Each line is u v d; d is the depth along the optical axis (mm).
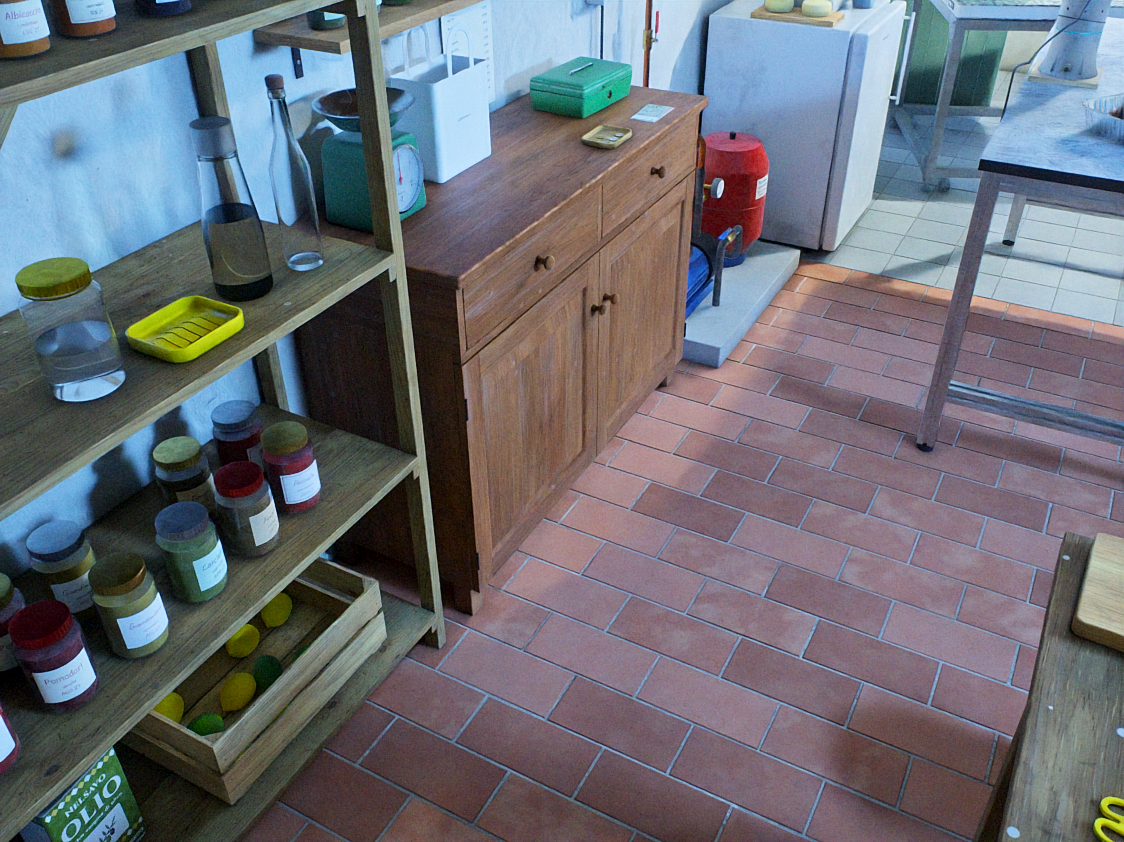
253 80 1837
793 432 2935
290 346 2131
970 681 2172
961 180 4520
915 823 1895
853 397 3085
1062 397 3079
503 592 2411
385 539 2356
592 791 1957
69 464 1219
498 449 2168
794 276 3758
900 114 4933
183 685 2014
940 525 2592
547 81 2508
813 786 1962
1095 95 2748
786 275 3681
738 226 3382
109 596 1448
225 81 1780
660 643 2270
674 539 2558
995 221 4150
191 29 1211
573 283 2271
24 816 1309
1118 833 1002
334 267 1646
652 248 2644
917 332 3407
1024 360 3253
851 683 2170
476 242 1919
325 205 2074
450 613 2352
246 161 1877
